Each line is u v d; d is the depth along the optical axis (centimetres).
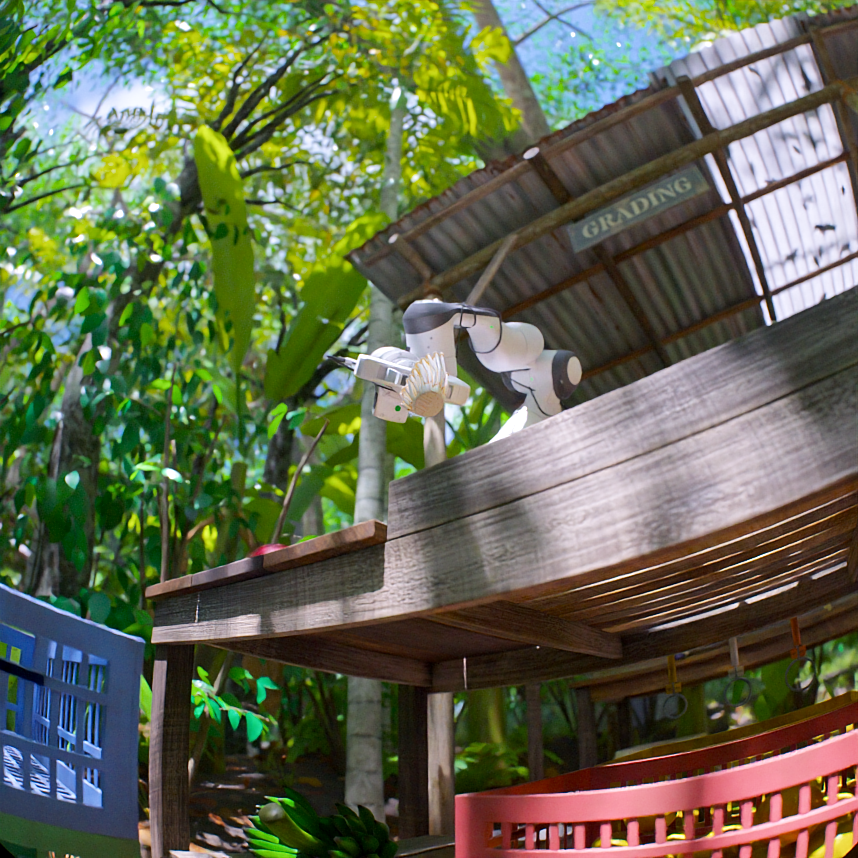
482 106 443.4
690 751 61.5
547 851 37.3
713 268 238.9
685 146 179.0
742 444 40.4
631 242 234.6
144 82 532.4
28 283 853.5
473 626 70.3
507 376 137.8
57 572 172.2
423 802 117.7
